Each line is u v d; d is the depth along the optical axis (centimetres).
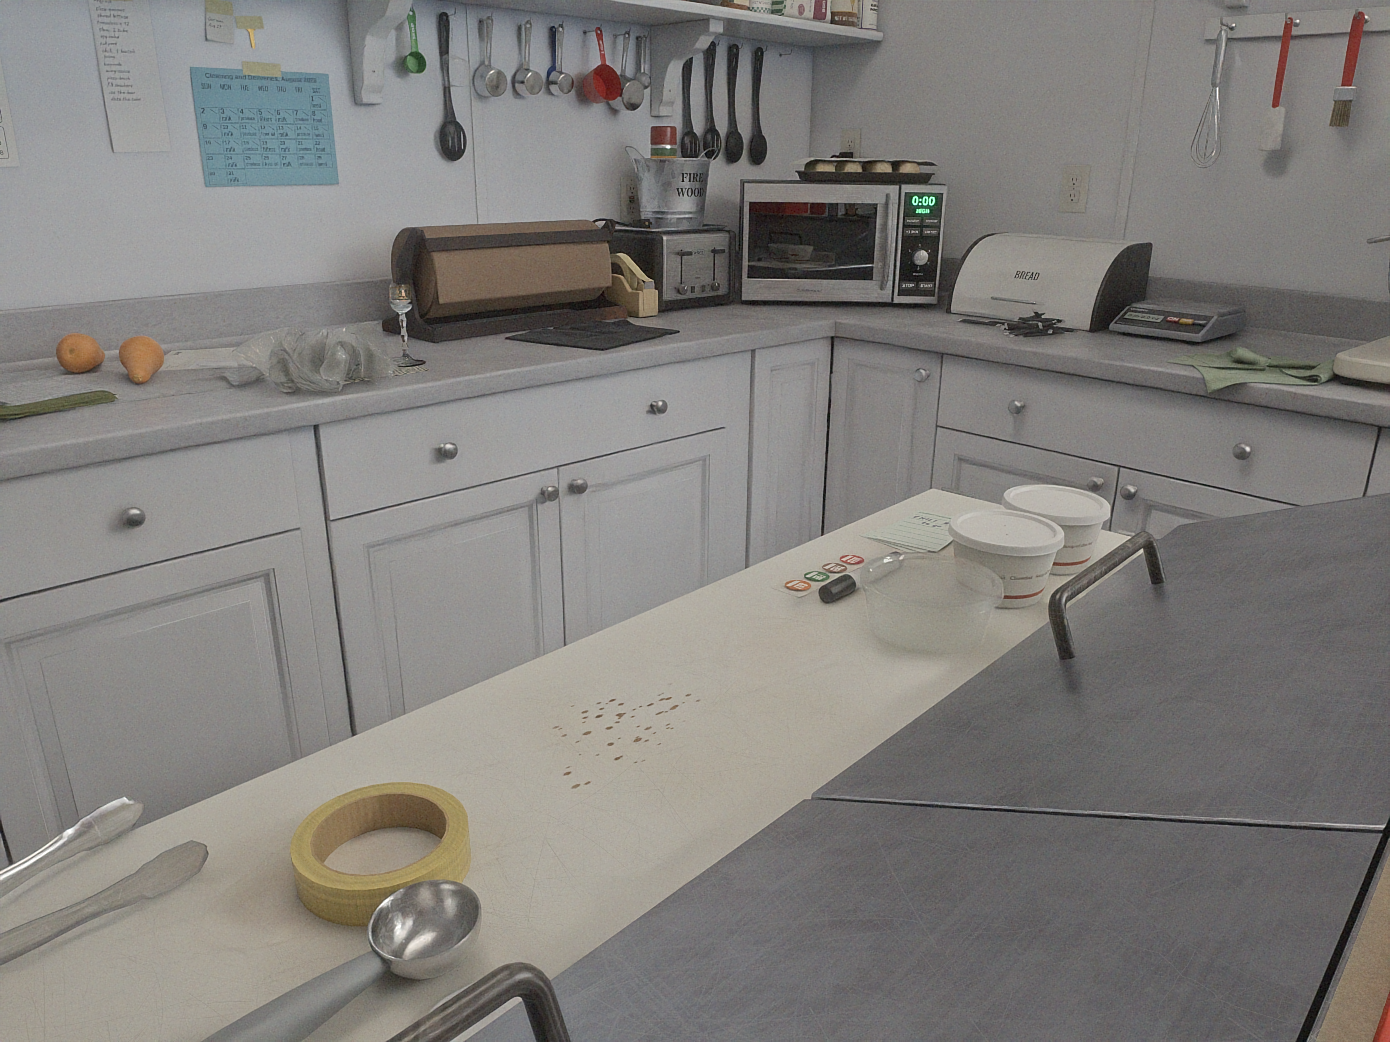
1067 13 238.4
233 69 187.4
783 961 39.9
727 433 221.3
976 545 88.6
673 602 91.3
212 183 190.0
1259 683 53.9
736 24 247.0
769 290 251.1
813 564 100.2
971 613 89.5
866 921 41.1
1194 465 182.6
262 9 188.3
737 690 76.1
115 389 157.1
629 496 204.0
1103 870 39.7
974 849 44.7
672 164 238.5
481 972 49.2
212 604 150.1
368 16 193.6
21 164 168.0
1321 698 49.6
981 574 89.9
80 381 162.8
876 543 105.9
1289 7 204.9
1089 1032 30.4
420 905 51.6
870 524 111.4
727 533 229.8
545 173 241.4
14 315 171.2
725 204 285.1
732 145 276.7
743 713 73.0
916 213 243.9
